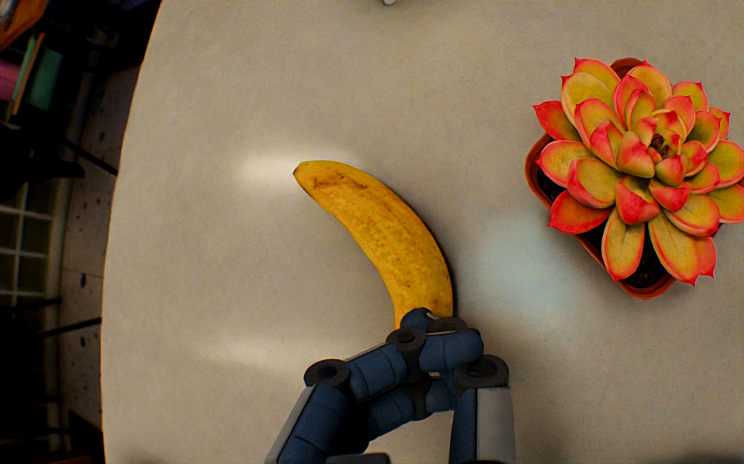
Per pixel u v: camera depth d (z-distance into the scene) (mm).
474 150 289
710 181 139
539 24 279
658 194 143
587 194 151
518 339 262
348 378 158
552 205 179
